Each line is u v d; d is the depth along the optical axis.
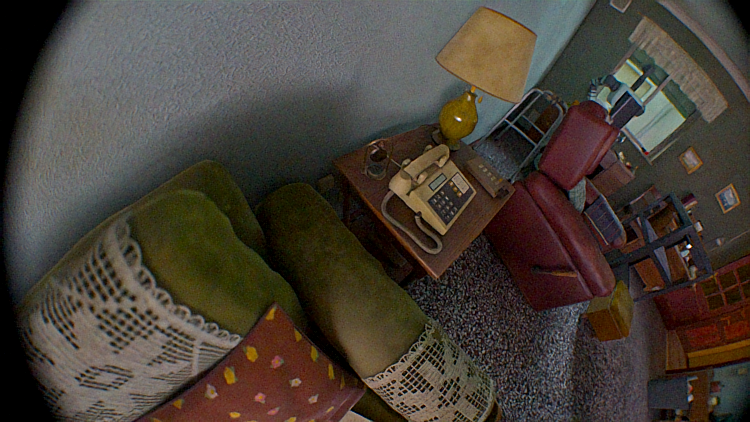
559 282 0.902
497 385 0.875
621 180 1.584
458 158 0.730
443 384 0.345
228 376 0.191
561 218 0.815
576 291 0.817
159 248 0.108
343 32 0.333
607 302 1.048
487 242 1.359
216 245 0.158
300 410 0.256
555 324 1.153
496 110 1.609
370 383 0.358
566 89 1.865
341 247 0.440
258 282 0.240
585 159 0.692
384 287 0.432
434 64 0.618
